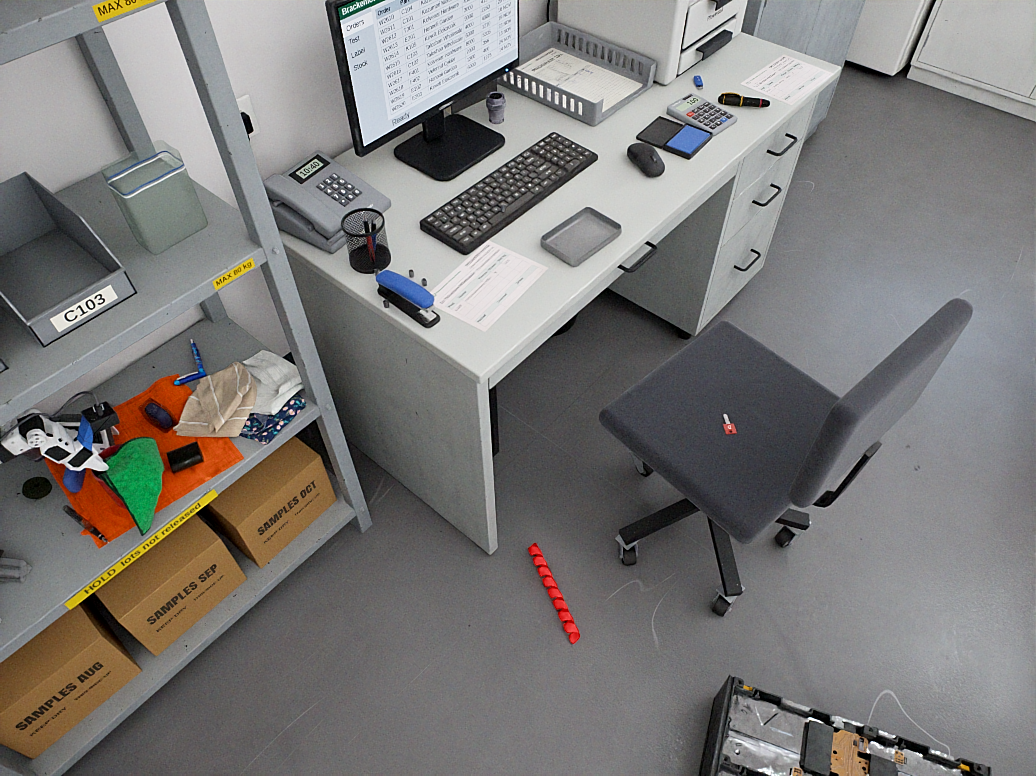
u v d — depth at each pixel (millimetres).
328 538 1833
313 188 1546
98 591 1512
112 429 1470
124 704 1565
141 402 1540
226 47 1421
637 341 2376
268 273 1260
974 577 1864
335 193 1548
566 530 1952
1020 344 2361
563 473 2063
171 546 1575
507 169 1636
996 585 1851
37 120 1235
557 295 1420
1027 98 3118
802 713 1529
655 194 1618
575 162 1659
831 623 1791
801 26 2363
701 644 1761
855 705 1672
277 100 1567
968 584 1853
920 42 3260
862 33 3305
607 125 1790
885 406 1204
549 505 1999
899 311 2456
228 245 1212
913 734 1633
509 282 1442
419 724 1650
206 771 1592
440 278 1452
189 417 1503
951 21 3135
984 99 3245
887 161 2990
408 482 1982
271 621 1800
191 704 1679
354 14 1340
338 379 1861
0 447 1141
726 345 1742
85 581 1292
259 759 1607
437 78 1580
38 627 1256
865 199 2834
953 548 1915
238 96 1493
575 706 1673
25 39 809
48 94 1228
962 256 2626
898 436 2138
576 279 1448
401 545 1927
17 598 1273
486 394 1415
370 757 1608
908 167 2964
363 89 1443
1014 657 1738
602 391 2247
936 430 2150
